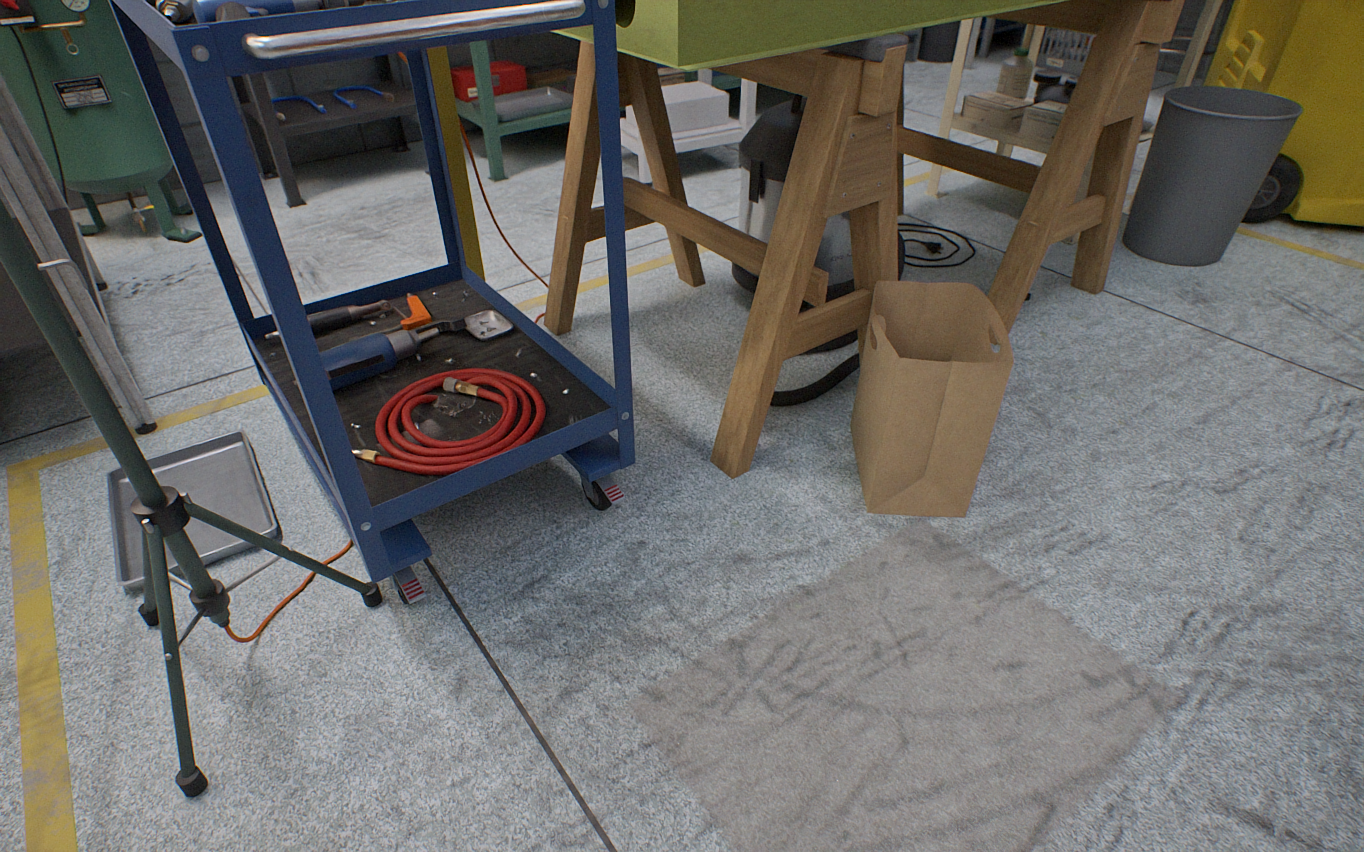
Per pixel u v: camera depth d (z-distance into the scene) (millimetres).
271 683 1088
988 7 1201
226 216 2493
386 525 1050
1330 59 2050
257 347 1438
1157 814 921
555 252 1795
